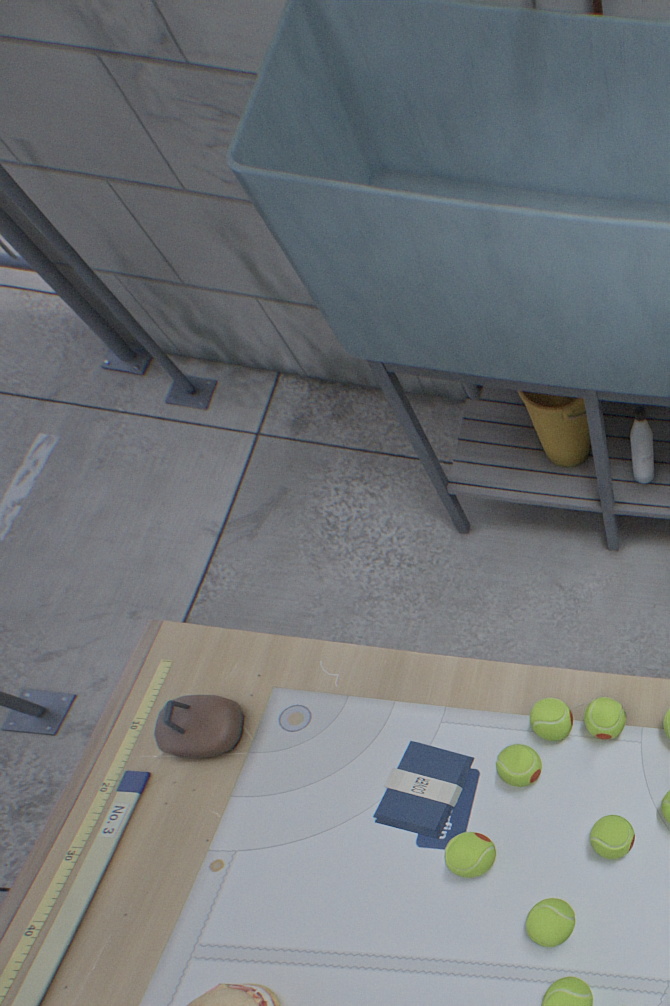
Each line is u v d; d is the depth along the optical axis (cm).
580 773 77.8
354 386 208.4
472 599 181.9
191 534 188.0
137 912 72.1
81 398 203.8
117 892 72.9
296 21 123.7
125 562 184.2
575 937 70.5
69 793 77.0
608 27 123.2
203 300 191.4
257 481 195.0
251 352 204.5
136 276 188.5
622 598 182.4
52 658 173.6
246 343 201.8
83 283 193.5
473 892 72.4
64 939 70.6
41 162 166.0
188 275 185.3
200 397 204.6
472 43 127.4
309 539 188.2
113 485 193.2
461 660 83.6
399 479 196.4
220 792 76.9
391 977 69.2
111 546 186.0
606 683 82.5
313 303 186.0
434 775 75.8
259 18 135.1
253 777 77.6
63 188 170.6
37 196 173.5
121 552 185.4
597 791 76.9
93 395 204.3
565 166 141.1
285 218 114.0
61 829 75.6
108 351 209.3
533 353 129.4
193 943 70.8
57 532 187.2
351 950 70.3
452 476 174.3
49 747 164.9
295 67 123.4
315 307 187.0
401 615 179.7
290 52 122.2
